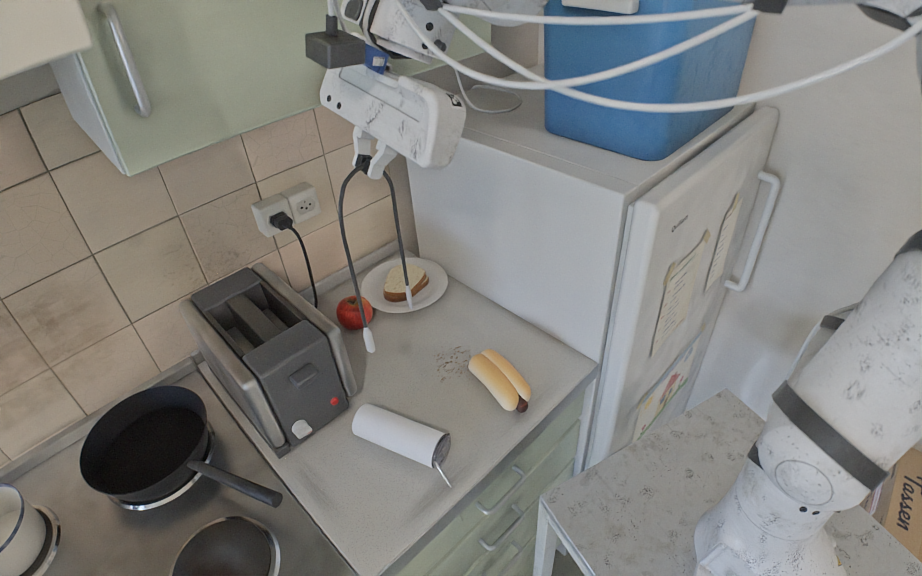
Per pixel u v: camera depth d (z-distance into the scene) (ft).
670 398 4.337
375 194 3.825
